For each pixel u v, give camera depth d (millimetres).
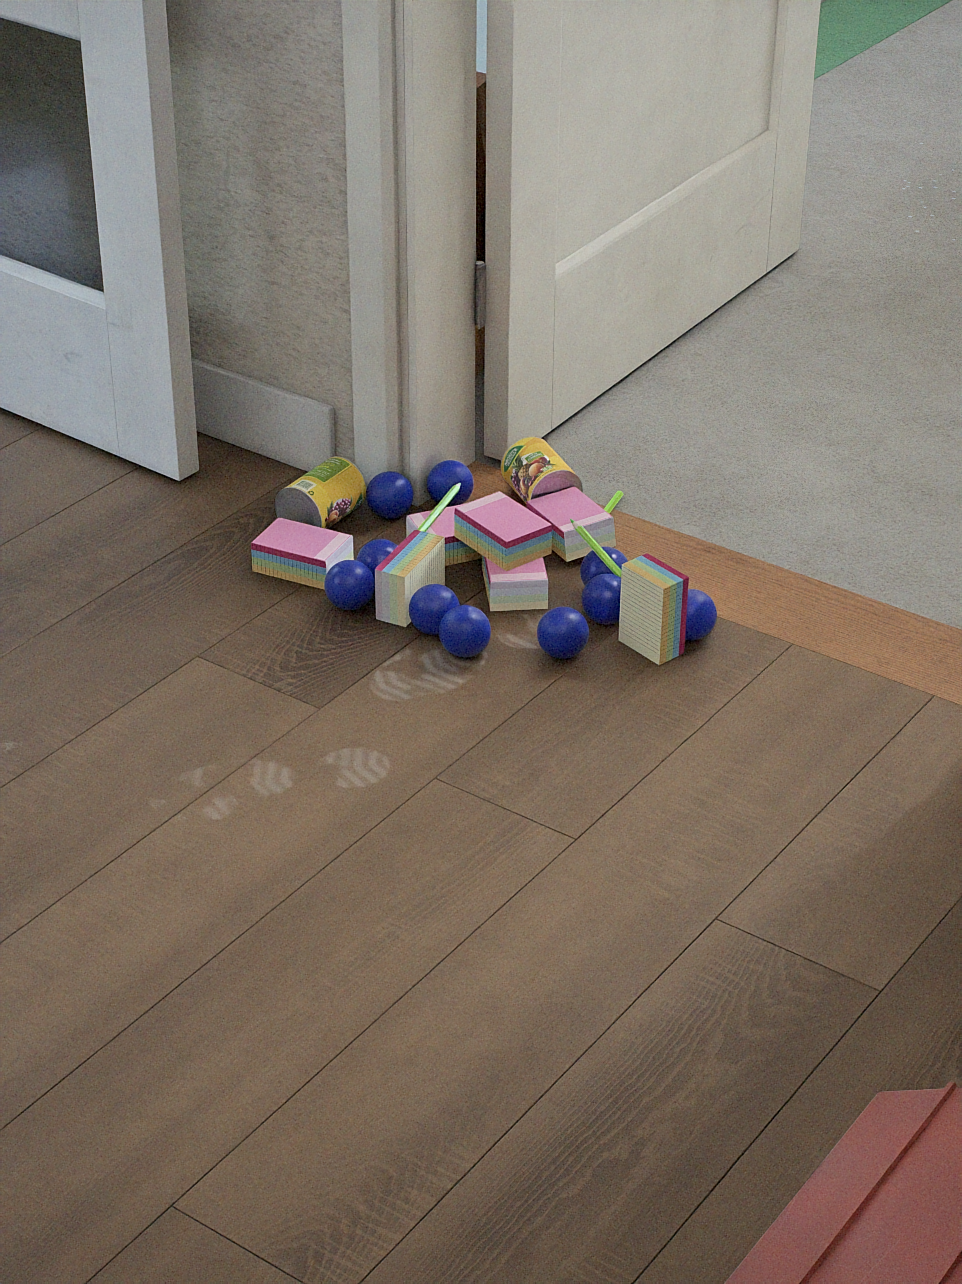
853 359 3488
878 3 4902
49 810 2542
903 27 4772
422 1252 2016
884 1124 620
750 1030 2253
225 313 3159
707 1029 2254
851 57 4619
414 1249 2019
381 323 2973
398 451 3071
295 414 3146
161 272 2980
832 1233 577
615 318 3334
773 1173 2096
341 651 2811
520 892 2428
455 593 2924
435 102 2839
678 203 3390
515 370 3133
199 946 2353
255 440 3217
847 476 3184
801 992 2300
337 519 3035
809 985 2308
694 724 2686
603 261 3250
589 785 2585
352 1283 1987
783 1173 2096
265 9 2873
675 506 3112
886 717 2700
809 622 2871
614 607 2829
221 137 3015
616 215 3265
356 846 2491
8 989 2298
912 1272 548
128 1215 2050
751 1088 2187
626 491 3146
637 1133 2137
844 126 4304
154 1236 2030
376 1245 2022
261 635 2840
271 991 2297
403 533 3049
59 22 2893
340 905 2408
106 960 2334
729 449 3248
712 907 2409
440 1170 2097
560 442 3263
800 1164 2105
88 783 2584
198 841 2497
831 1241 574
